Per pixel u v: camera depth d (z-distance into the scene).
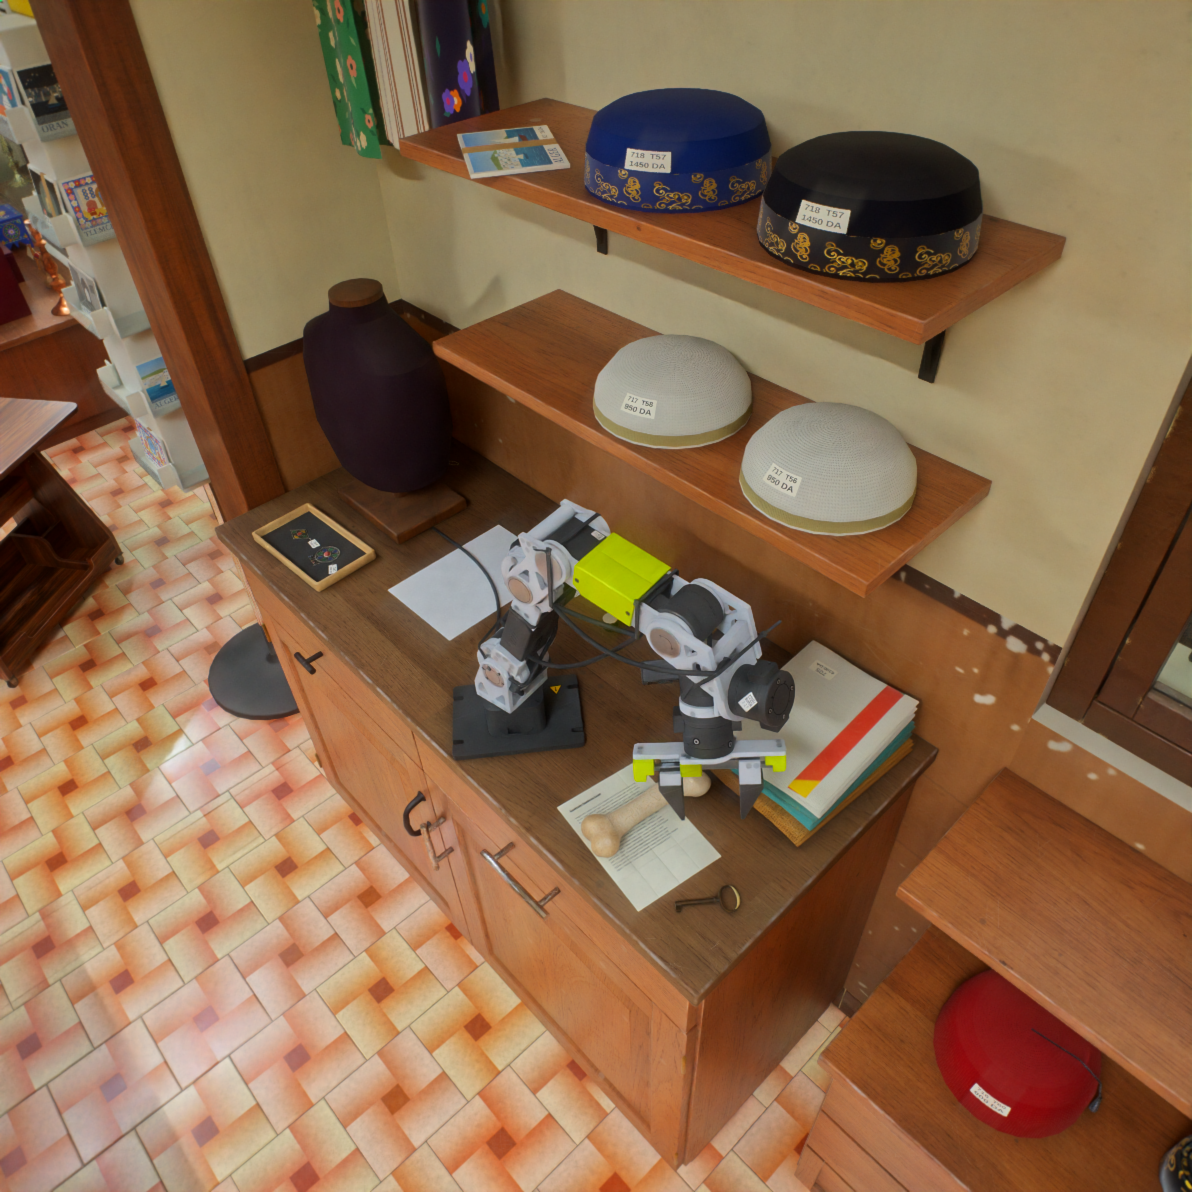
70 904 2.030
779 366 1.095
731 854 1.110
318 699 1.765
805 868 1.092
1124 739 1.023
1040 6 0.701
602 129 0.841
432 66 1.117
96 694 2.504
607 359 1.171
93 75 1.184
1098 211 0.746
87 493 3.223
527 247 1.344
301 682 1.841
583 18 1.049
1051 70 0.719
